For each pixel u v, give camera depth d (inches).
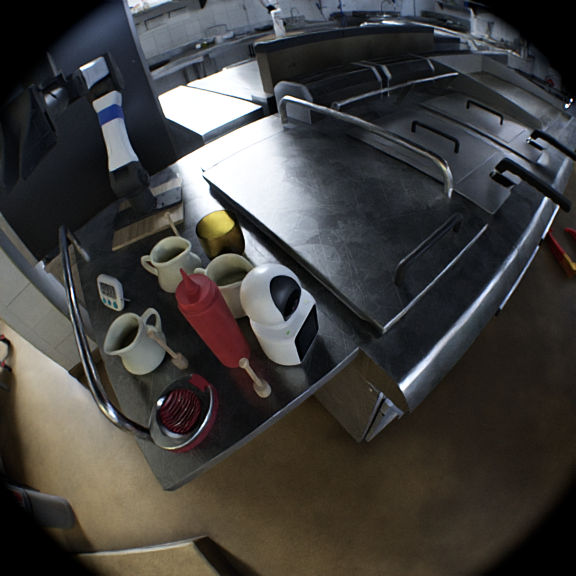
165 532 39.50
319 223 22.83
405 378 16.93
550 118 36.82
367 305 18.44
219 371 18.79
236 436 16.33
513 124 32.72
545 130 34.72
